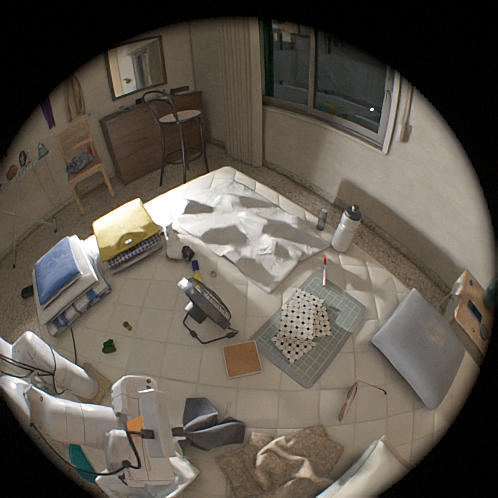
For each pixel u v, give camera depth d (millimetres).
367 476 276
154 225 895
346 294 785
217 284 839
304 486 422
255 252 910
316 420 551
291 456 461
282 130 1927
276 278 837
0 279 1700
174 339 723
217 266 886
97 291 778
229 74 1696
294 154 2019
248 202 1087
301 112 1681
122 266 878
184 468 403
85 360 671
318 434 516
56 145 1732
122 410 288
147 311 785
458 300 777
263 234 960
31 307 1470
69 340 714
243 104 1876
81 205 2065
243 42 1268
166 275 872
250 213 988
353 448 477
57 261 758
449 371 477
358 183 1654
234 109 2012
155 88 2058
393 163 1272
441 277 1357
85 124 1768
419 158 1058
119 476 212
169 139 2334
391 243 1679
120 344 712
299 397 598
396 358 575
